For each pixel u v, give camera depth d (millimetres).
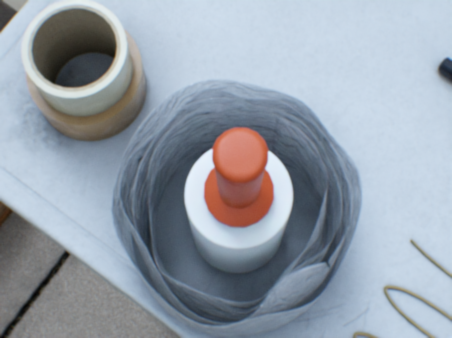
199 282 763
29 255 1519
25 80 817
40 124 805
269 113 806
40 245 1523
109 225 778
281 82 815
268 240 638
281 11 836
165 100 811
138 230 776
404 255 768
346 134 800
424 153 795
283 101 810
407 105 808
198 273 765
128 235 775
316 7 837
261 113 807
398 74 817
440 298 757
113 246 772
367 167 791
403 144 797
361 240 772
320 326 751
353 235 774
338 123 803
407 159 793
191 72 818
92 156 796
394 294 759
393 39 827
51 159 795
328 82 815
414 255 768
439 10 835
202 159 654
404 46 825
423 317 753
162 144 799
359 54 823
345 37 828
